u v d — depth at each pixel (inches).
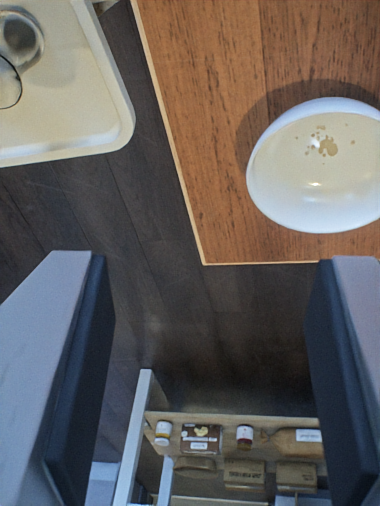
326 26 16.90
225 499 166.40
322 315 2.80
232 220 24.49
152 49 18.27
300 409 107.28
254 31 17.32
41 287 2.69
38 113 21.53
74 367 2.40
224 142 21.02
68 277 2.76
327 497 144.40
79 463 2.40
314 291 3.01
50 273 2.79
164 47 18.16
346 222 20.71
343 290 2.68
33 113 21.56
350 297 2.63
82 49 19.03
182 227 68.38
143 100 53.91
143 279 78.53
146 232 70.06
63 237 73.08
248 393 104.46
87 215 68.86
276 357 91.86
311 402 104.11
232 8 16.82
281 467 104.69
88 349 2.55
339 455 2.41
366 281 2.73
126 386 109.07
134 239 71.50
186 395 108.85
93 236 72.09
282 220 20.83
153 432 101.81
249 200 23.35
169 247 71.92
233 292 78.28
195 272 75.60
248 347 90.35
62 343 2.38
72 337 2.54
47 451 2.11
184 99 19.69
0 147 23.25
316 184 21.33
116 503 85.80
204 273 75.51
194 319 85.50
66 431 2.18
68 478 2.21
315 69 18.10
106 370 3.04
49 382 2.20
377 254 25.08
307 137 19.89
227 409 111.80
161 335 90.86
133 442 92.17
